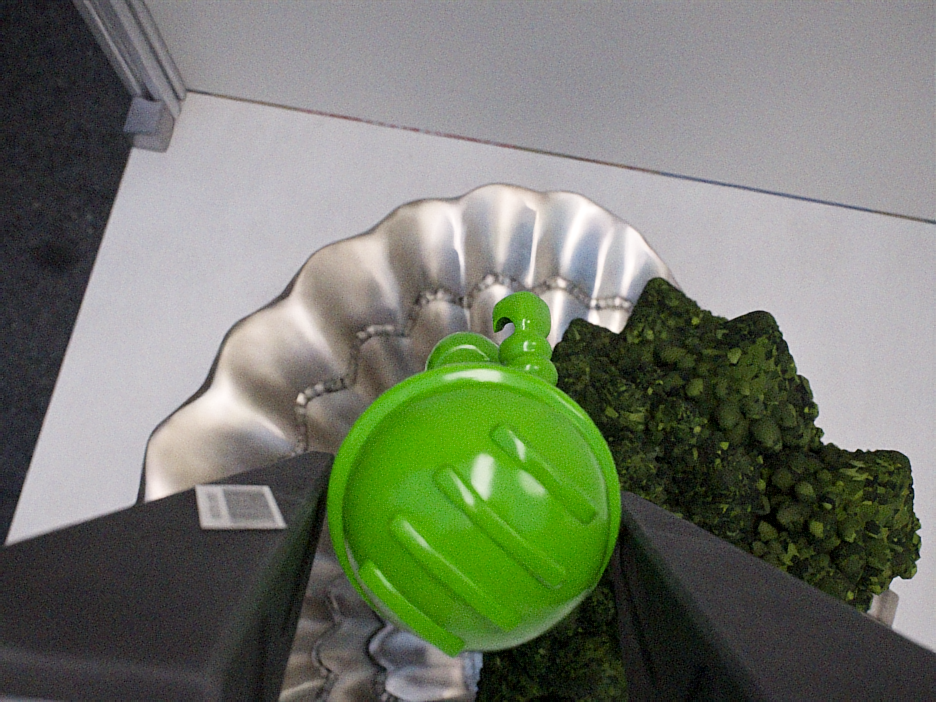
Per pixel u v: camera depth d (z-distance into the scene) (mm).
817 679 64
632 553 101
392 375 333
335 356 316
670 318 260
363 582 89
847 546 192
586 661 207
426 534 85
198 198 384
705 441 207
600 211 333
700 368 213
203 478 297
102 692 54
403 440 89
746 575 87
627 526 105
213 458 300
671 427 204
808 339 385
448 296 334
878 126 340
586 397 207
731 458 199
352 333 324
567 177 401
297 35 343
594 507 88
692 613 76
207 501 85
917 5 271
